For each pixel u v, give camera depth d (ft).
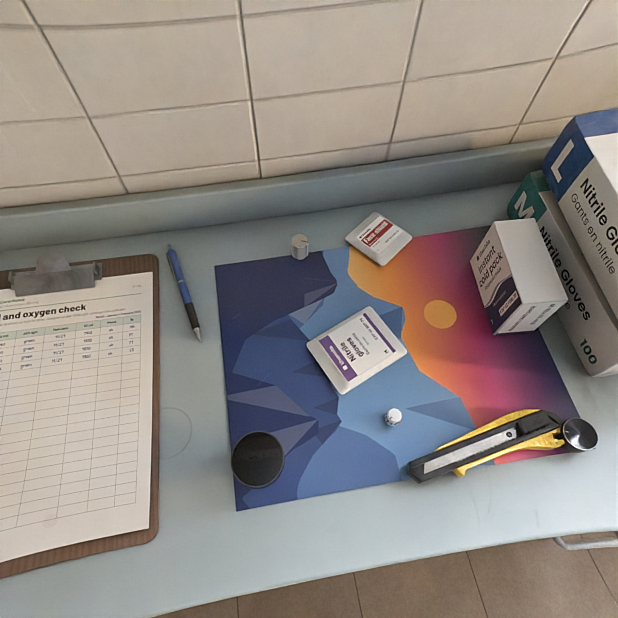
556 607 3.849
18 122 1.450
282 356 1.660
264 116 1.560
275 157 1.731
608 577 3.952
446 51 1.468
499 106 1.704
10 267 1.843
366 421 1.553
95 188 1.722
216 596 1.337
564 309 1.689
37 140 1.508
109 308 1.746
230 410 1.571
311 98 1.529
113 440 1.521
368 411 1.568
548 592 3.887
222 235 1.915
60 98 1.395
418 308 1.749
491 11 1.388
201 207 1.824
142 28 1.259
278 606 3.823
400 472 1.480
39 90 1.367
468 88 1.607
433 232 1.918
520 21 1.434
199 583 1.351
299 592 3.864
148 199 1.750
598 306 1.522
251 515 1.429
